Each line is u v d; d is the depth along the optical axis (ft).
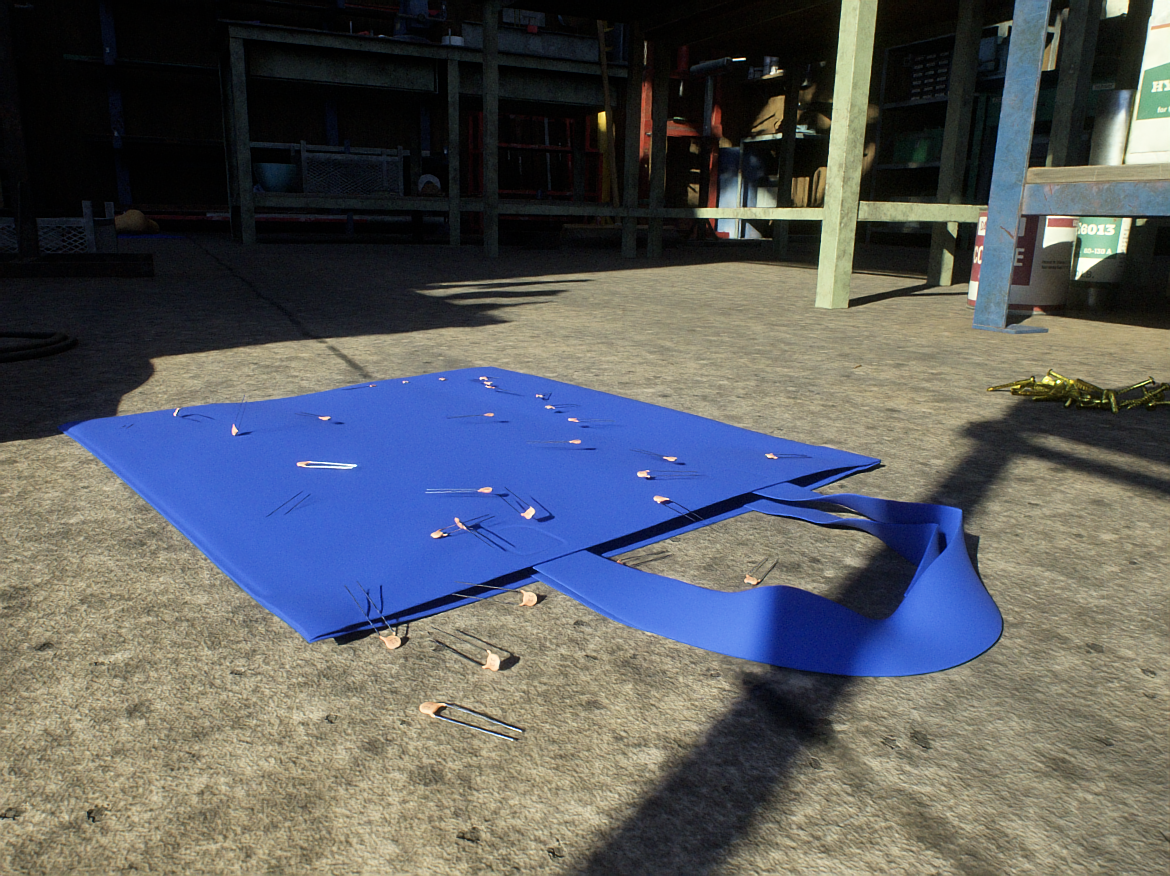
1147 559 1.252
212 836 0.659
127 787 0.712
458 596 1.072
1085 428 2.061
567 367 2.743
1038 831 0.684
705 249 13.921
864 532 1.336
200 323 3.608
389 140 20.283
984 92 15.053
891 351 3.237
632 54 9.871
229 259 8.278
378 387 2.241
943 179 6.585
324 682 0.878
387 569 1.087
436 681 0.884
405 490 1.394
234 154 13.487
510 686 0.878
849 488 1.556
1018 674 0.923
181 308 4.134
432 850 0.649
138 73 17.784
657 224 10.472
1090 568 1.214
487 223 9.545
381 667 0.909
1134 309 5.136
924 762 0.768
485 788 0.721
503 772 0.742
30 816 0.676
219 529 1.224
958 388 2.532
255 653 0.932
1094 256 4.928
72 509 1.363
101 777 0.724
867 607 1.076
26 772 0.728
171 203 18.583
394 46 12.140
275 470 1.479
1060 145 5.348
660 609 0.999
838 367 2.854
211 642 0.954
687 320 4.089
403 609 0.996
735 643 0.930
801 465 1.579
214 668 0.900
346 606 0.987
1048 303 4.647
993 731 0.818
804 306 4.887
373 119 20.019
